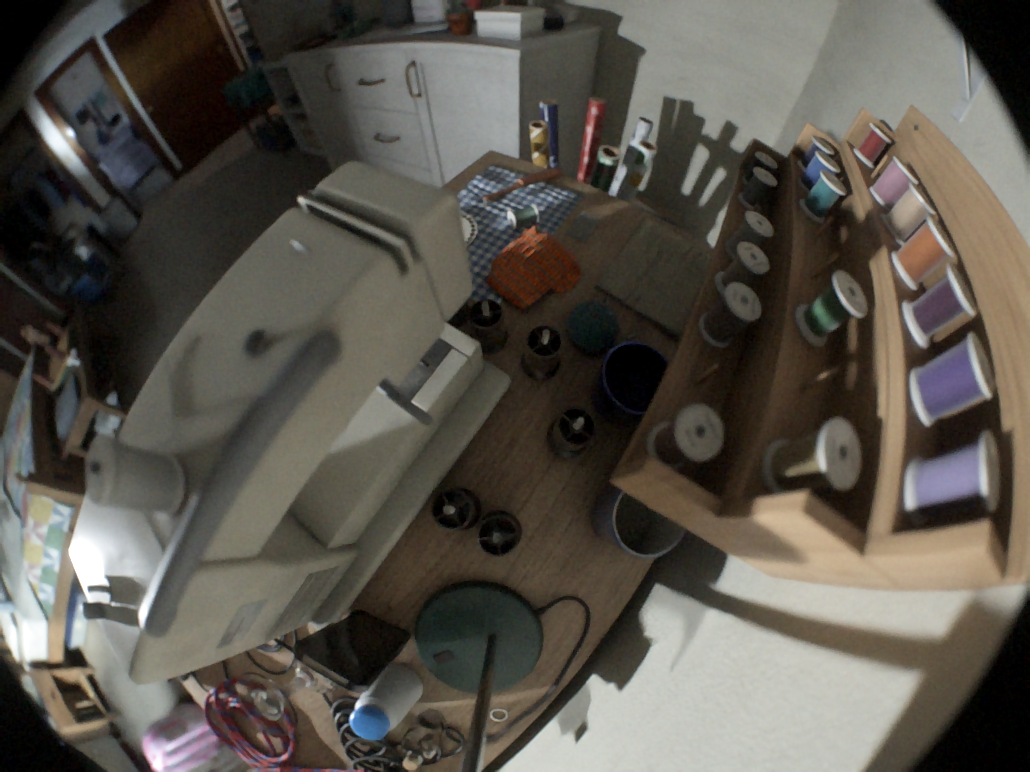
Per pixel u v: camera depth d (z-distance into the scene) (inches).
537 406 16.49
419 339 8.86
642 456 8.06
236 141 92.21
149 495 3.54
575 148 48.98
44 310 50.76
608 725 7.60
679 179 46.24
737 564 8.71
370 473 11.84
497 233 20.77
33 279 41.22
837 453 3.78
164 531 4.07
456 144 40.78
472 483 15.20
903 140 4.71
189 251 66.29
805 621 4.50
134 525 4.03
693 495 5.82
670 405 8.52
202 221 71.12
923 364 3.51
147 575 3.65
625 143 46.78
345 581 12.43
